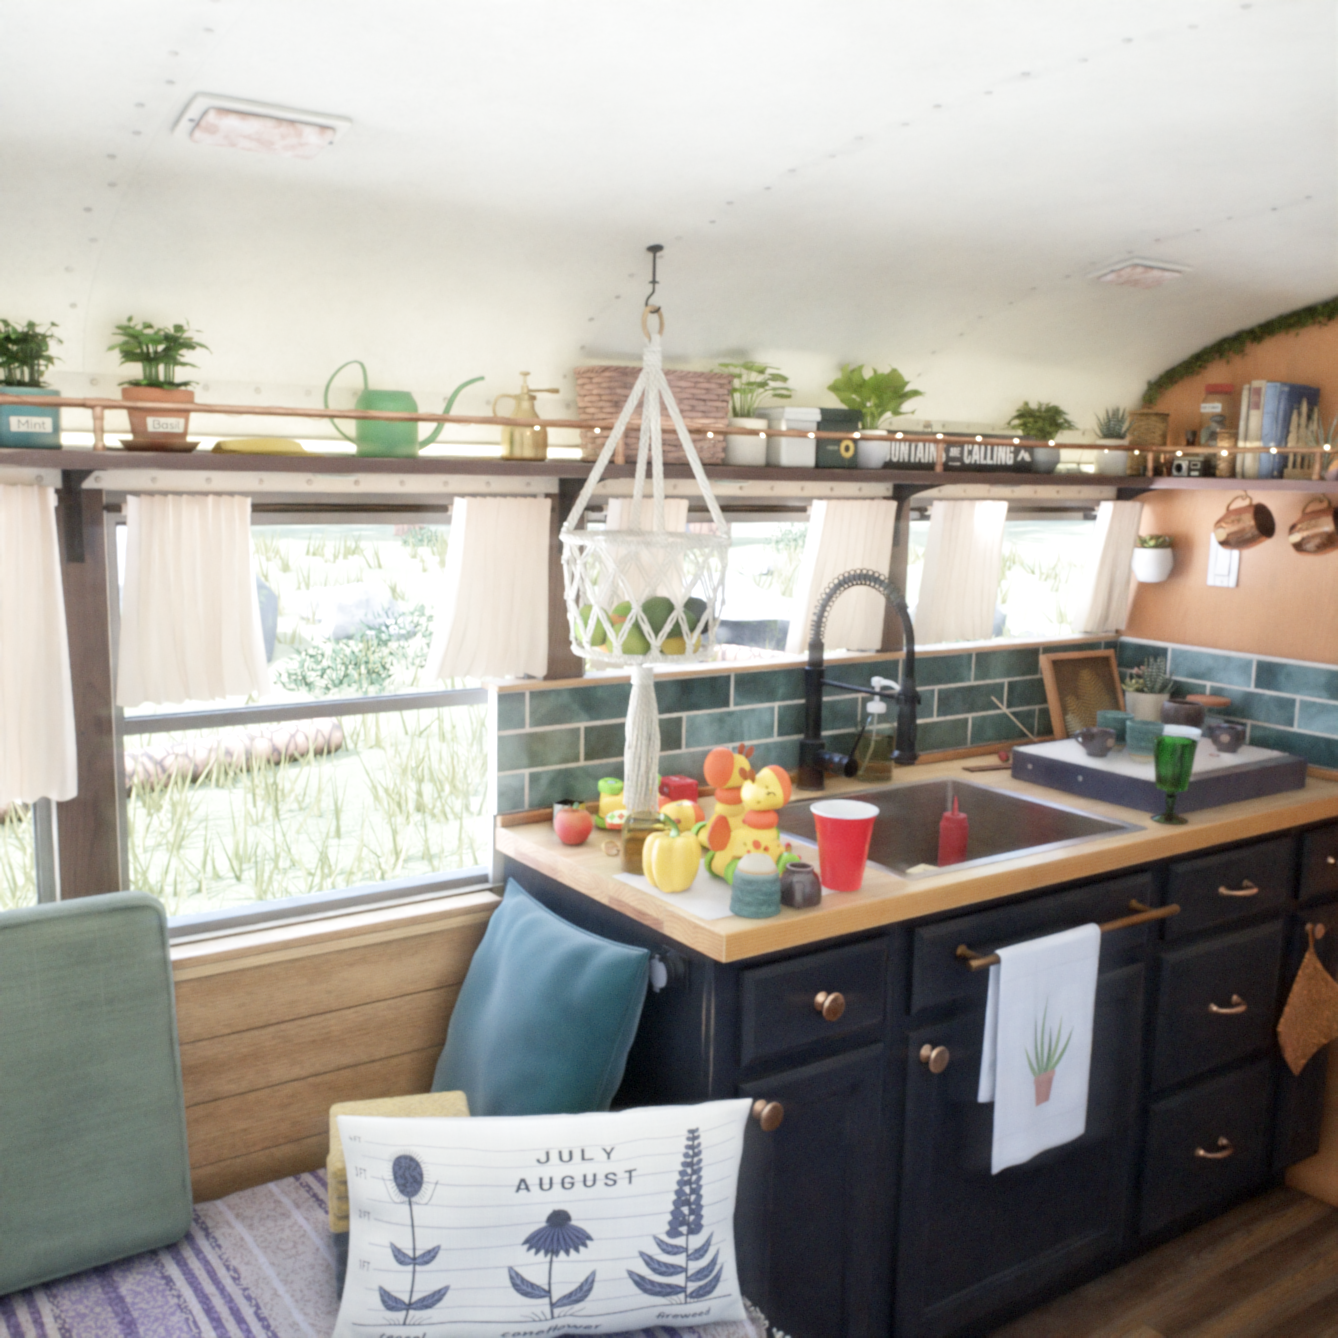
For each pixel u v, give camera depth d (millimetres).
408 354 2078
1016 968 2081
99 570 1878
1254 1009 2624
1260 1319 2482
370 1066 2130
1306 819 2597
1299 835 2668
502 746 2279
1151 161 1793
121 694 1901
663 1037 1947
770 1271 1965
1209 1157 2561
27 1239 1701
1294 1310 2511
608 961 1902
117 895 1819
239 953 1973
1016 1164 2269
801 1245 1995
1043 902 2202
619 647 1984
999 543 2852
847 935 1975
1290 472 2716
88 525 1862
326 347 2002
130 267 1753
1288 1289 2576
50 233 1653
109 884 1946
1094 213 2037
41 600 1812
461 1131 1622
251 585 1950
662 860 1931
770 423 2381
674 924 1877
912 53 1382
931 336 2554
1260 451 2716
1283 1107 2747
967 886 2052
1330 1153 2877
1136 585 3165
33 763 1830
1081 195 1942
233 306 1879
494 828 2312
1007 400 2868
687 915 1858
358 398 1972
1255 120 1620
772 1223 1953
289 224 1742
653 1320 1663
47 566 1792
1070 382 2921
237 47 1307
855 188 1848
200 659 1936
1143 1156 2495
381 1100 1866
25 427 1680
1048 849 2221
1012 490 2935
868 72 1436
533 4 1241
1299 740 2854
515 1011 1958
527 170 1683
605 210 1840
